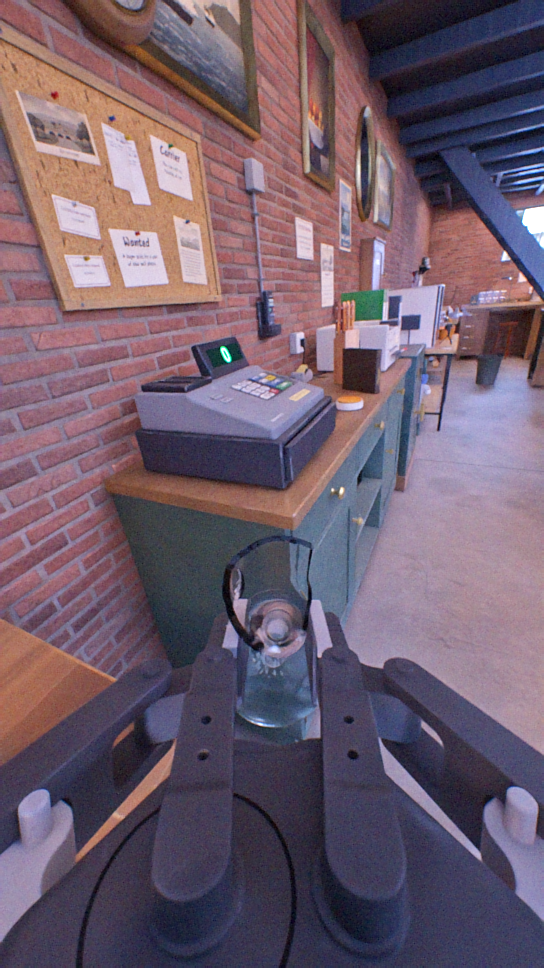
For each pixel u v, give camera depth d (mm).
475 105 2817
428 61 2046
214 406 698
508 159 4131
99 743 82
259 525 683
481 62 2278
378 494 1777
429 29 1947
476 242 6117
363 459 1236
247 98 1114
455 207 6033
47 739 81
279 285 1495
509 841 66
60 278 669
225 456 722
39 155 614
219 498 699
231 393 774
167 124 843
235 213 1158
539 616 1438
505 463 2674
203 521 751
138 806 68
